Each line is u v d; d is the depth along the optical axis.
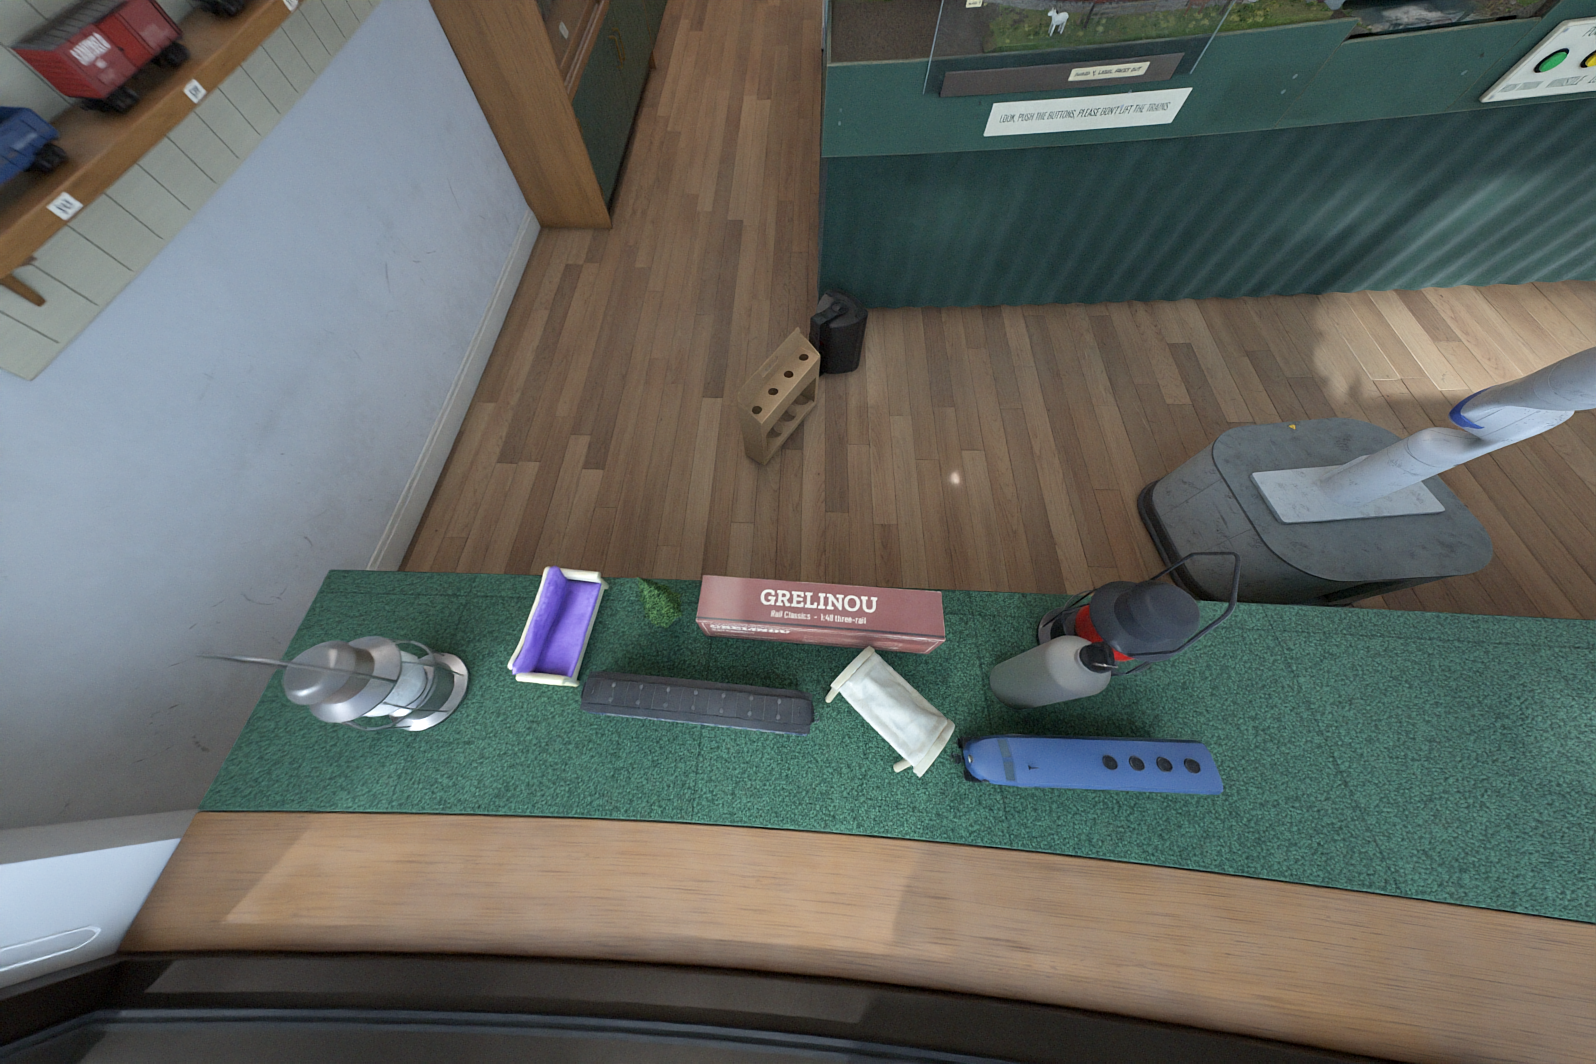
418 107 1.731
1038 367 1.919
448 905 0.743
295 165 1.334
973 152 1.559
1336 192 1.651
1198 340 1.941
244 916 0.753
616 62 2.477
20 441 0.908
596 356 2.045
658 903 0.731
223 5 1.101
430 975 0.695
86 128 0.928
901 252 1.842
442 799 0.805
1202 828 0.752
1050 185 1.634
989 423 1.809
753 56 3.134
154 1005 0.702
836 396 1.899
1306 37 1.324
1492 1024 0.664
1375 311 1.958
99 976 0.702
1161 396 1.829
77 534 0.970
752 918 0.719
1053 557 1.560
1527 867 0.730
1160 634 0.659
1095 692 0.643
